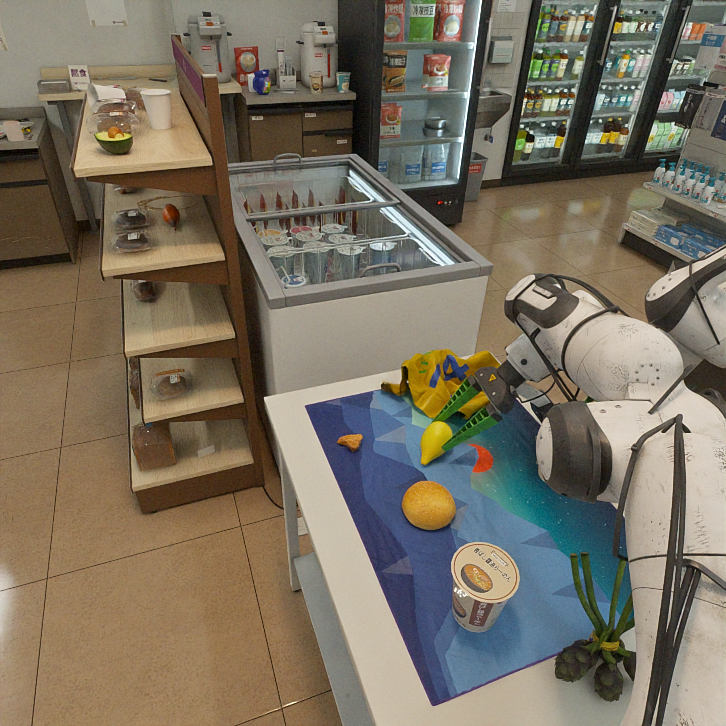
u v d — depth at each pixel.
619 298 3.225
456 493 1.039
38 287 3.171
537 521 0.991
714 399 0.559
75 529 1.839
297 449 1.125
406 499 0.985
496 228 4.048
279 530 1.855
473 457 1.117
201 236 1.542
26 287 3.168
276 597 1.659
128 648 1.527
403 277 1.517
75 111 3.427
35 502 1.926
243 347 1.639
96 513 1.894
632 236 3.765
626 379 0.581
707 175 3.426
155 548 1.787
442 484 1.056
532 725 0.725
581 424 0.544
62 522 1.861
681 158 3.632
